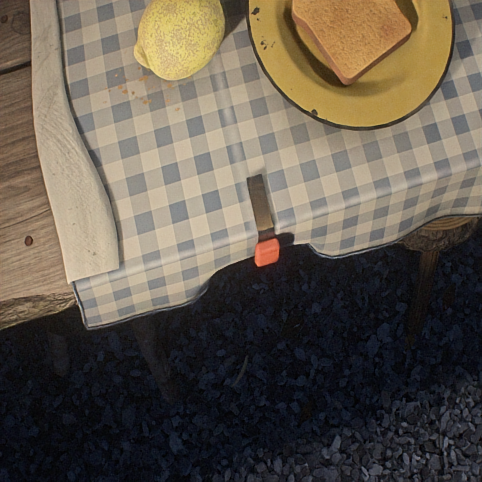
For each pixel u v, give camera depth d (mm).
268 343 1565
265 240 817
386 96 834
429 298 1471
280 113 849
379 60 855
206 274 842
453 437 1508
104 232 802
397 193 829
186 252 803
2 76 864
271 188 824
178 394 1513
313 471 1482
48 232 809
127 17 884
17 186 825
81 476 1482
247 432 1503
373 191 823
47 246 805
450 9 866
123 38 876
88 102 853
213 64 866
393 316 1586
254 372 1540
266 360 1548
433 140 841
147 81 860
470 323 1574
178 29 800
